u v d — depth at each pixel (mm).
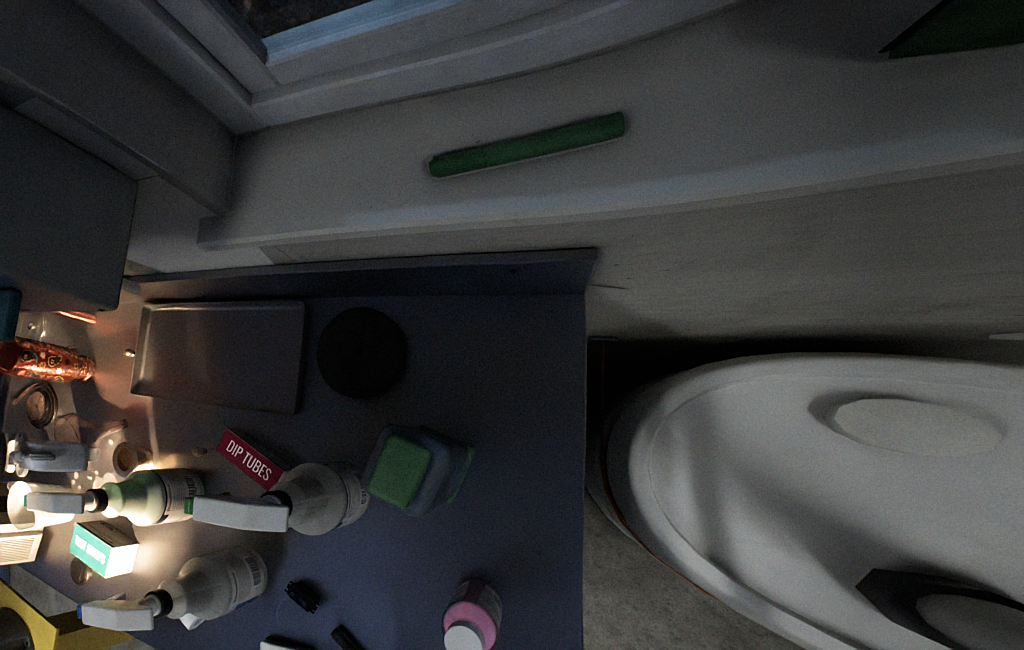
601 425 728
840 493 526
